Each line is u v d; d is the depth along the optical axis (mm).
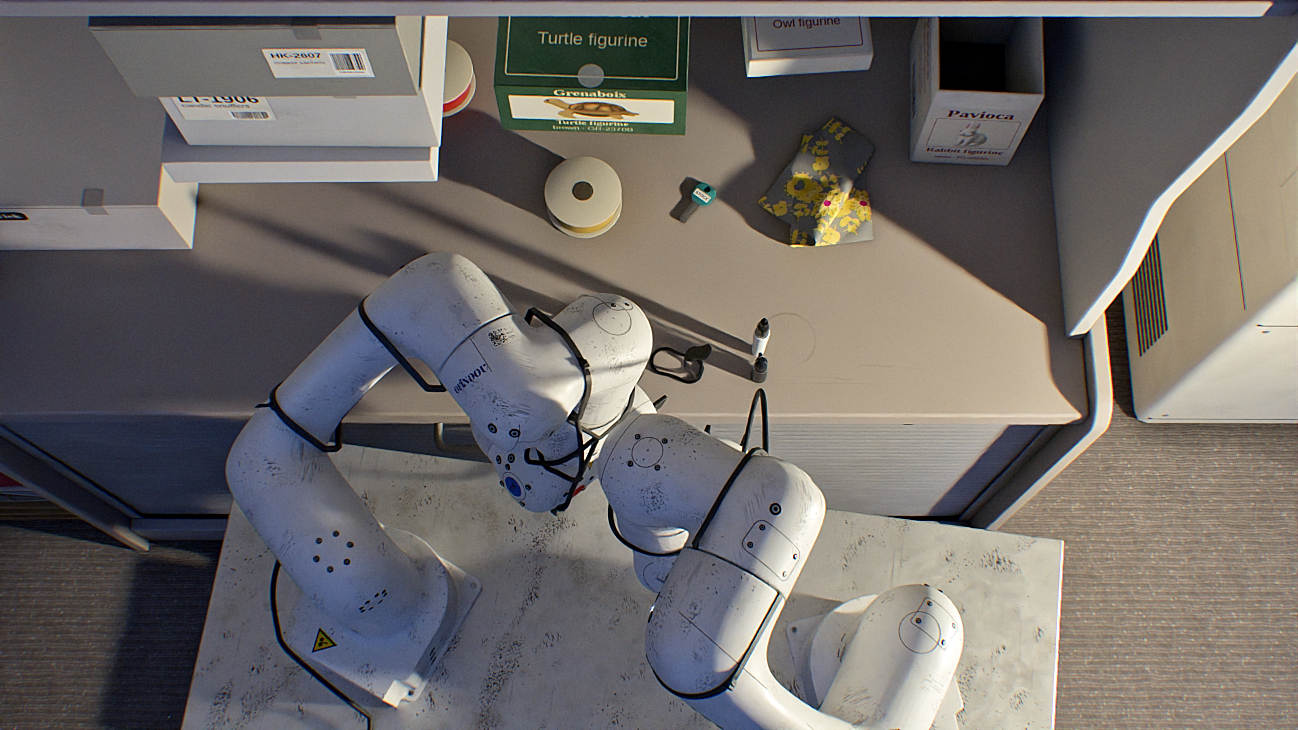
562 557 1425
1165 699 2077
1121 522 2155
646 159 1589
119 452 1746
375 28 1127
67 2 975
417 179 1370
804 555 1021
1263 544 2143
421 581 1333
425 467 1453
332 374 1147
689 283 1546
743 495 1010
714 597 986
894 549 1425
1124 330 2245
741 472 1018
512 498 1443
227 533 1434
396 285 1128
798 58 1445
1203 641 2102
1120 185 1346
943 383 1510
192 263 1556
